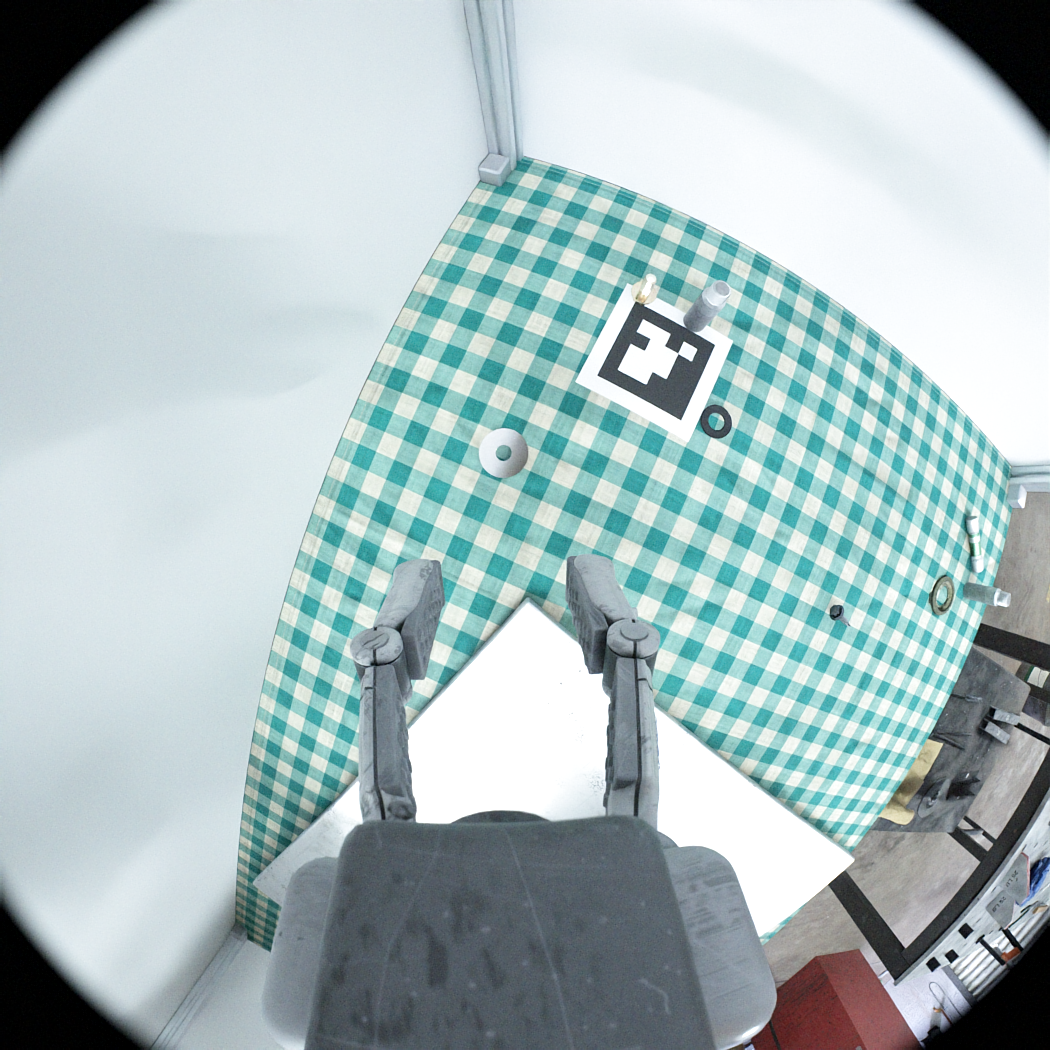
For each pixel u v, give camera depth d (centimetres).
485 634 28.2
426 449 27.5
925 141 9.0
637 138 20.2
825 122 12.1
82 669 10.6
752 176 19.0
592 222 26.2
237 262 12.0
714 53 11.3
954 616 27.2
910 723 27.9
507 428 27.3
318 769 29.4
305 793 29.6
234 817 28.6
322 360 21.3
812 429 26.7
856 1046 54.0
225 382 14.9
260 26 5.2
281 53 6.8
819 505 27.1
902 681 27.7
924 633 27.4
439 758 27.2
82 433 8.7
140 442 11.5
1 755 5.8
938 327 20.4
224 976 24.4
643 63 13.8
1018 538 107.0
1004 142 5.3
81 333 7.1
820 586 27.4
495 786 27.3
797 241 22.5
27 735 7.3
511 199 26.2
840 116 11.2
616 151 22.2
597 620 9.7
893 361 26.1
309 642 28.6
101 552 11.0
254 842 30.4
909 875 118.4
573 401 27.1
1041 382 15.5
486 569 27.9
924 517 26.8
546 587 27.9
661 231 26.1
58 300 5.8
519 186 26.1
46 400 6.8
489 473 27.5
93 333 7.6
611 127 20.0
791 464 26.9
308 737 29.2
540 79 17.3
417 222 22.4
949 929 29.6
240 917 31.8
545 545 27.7
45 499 7.8
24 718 7.3
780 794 28.6
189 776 20.3
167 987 14.5
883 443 26.6
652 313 26.5
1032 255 9.1
